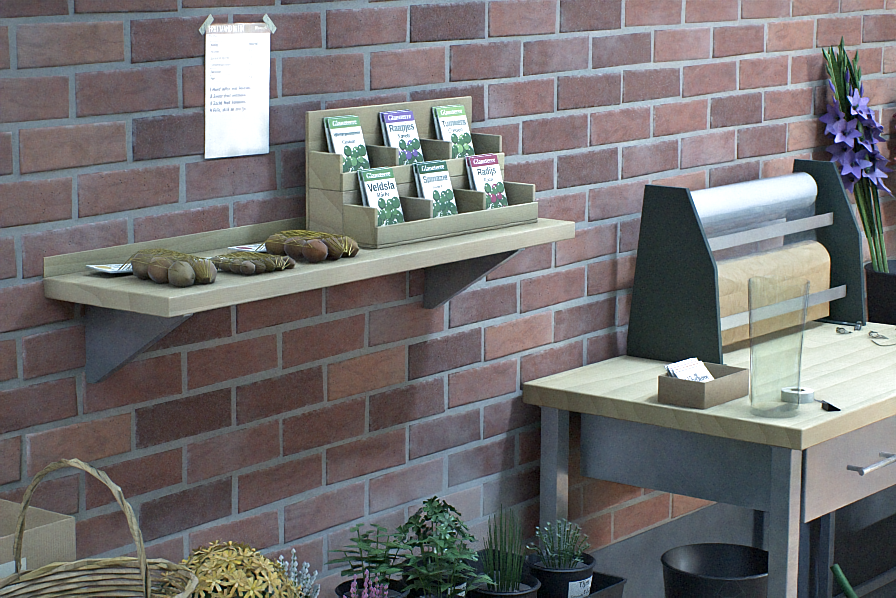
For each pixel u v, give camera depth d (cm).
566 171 430.8
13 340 323.9
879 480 420.2
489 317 416.1
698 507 485.0
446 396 408.6
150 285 321.0
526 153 419.7
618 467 422.9
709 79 468.9
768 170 492.9
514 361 423.9
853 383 425.4
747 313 451.8
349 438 387.7
